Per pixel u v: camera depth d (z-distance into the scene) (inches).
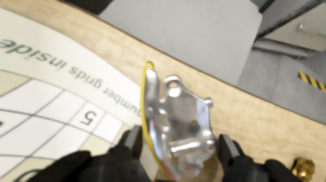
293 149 11.51
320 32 37.69
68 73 6.35
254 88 45.70
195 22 22.13
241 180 3.78
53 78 6.12
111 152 3.78
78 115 6.21
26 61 5.94
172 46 20.03
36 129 5.68
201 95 9.49
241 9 26.07
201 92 9.53
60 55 6.36
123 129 6.95
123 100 7.26
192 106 6.16
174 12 21.00
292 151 11.43
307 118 12.78
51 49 6.28
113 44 7.70
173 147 6.01
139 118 7.45
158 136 5.79
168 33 20.10
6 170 5.36
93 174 3.51
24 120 5.63
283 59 52.53
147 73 5.36
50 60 6.19
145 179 3.07
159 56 8.82
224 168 5.56
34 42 6.14
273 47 45.63
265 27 38.37
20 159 5.47
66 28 6.79
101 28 7.52
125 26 17.63
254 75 46.58
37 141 5.64
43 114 5.81
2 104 5.56
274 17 36.47
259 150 10.32
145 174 3.20
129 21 17.97
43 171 3.14
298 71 54.31
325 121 55.44
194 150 6.21
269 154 10.57
